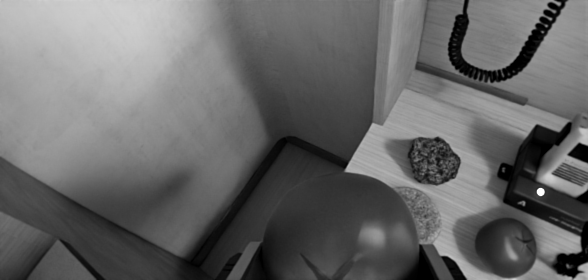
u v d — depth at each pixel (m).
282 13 0.815
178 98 0.821
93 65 0.599
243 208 1.313
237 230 1.268
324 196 0.120
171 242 1.020
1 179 0.388
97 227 0.585
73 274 0.328
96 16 0.567
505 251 0.319
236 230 1.268
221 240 1.256
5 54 0.460
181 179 0.949
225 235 1.264
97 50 0.595
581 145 0.294
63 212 0.493
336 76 0.897
